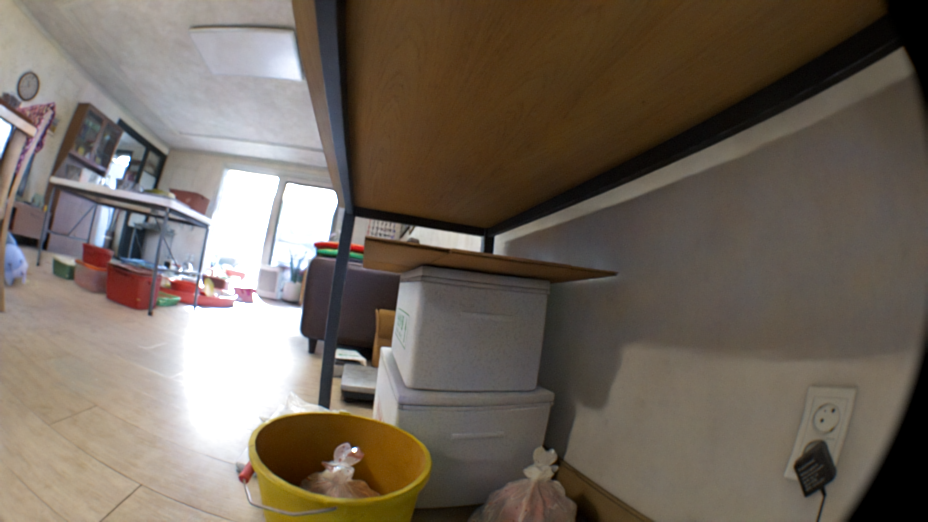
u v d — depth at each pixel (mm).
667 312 394
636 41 223
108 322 946
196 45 1995
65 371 415
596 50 254
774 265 216
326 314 1622
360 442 462
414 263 594
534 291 593
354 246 1944
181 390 688
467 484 466
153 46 1956
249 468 303
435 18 259
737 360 241
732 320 268
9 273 586
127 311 1246
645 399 383
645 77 266
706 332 308
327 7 219
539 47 272
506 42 276
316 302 1626
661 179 450
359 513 240
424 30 277
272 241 4675
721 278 302
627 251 520
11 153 384
